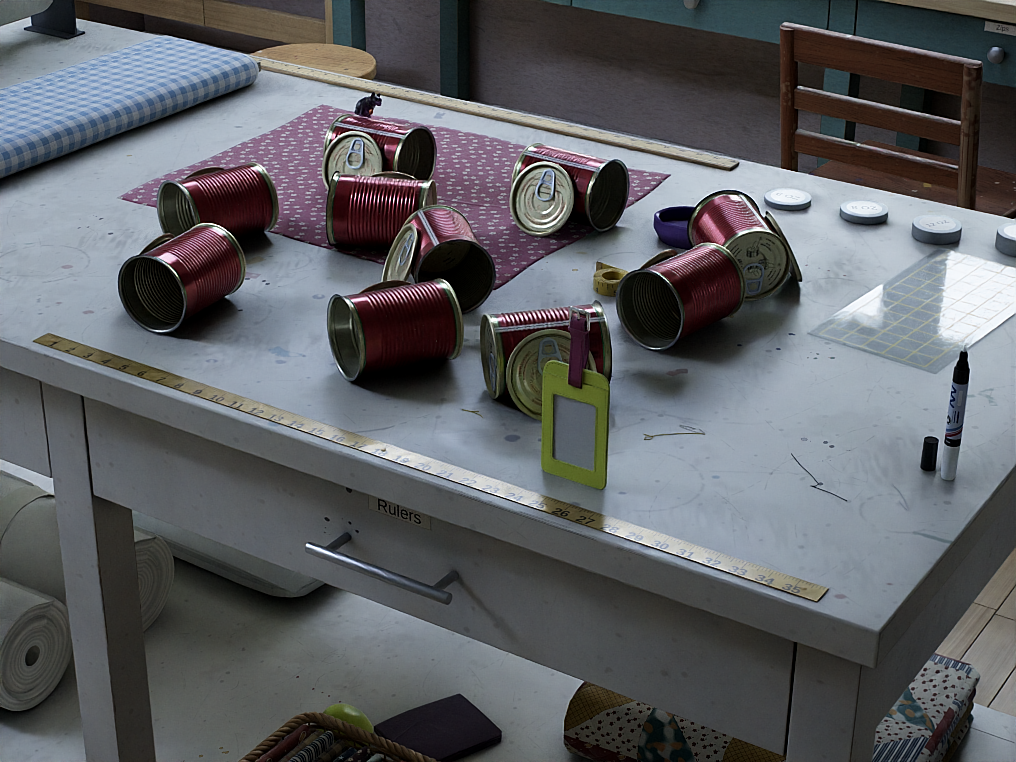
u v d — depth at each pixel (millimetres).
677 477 1776
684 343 2036
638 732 2461
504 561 1779
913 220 2315
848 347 2030
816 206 2398
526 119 2674
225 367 1976
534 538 1718
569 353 1877
